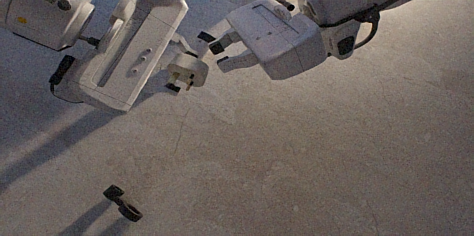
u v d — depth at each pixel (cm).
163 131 49.7
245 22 39.9
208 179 46.3
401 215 43.8
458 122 49.3
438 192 45.0
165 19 36.7
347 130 49.1
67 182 46.6
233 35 41.7
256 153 47.9
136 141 49.0
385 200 44.6
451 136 48.4
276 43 32.7
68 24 29.8
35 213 44.8
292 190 45.5
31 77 54.3
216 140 48.8
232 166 47.1
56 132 49.9
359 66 53.9
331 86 52.4
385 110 50.4
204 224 43.8
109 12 60.0
